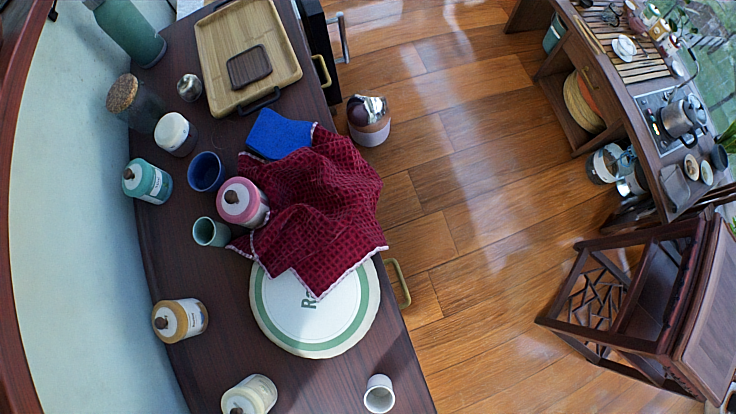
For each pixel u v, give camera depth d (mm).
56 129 300
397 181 1321
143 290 448
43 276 238
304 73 508
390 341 443
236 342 444
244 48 515
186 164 489
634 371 840
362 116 1120
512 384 1184
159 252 467
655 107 854
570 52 1041
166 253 466
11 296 80
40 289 227
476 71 1398
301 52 516
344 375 436
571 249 1265
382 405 389
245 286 457
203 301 454
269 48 513
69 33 317
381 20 1451
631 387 1146
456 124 1356
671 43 824
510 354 1205
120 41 416
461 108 1368
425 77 1394
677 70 886
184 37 534
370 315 426
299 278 429
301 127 463
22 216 219
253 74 500
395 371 436
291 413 427
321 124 493
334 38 1437
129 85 398
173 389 420
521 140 1342
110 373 300
